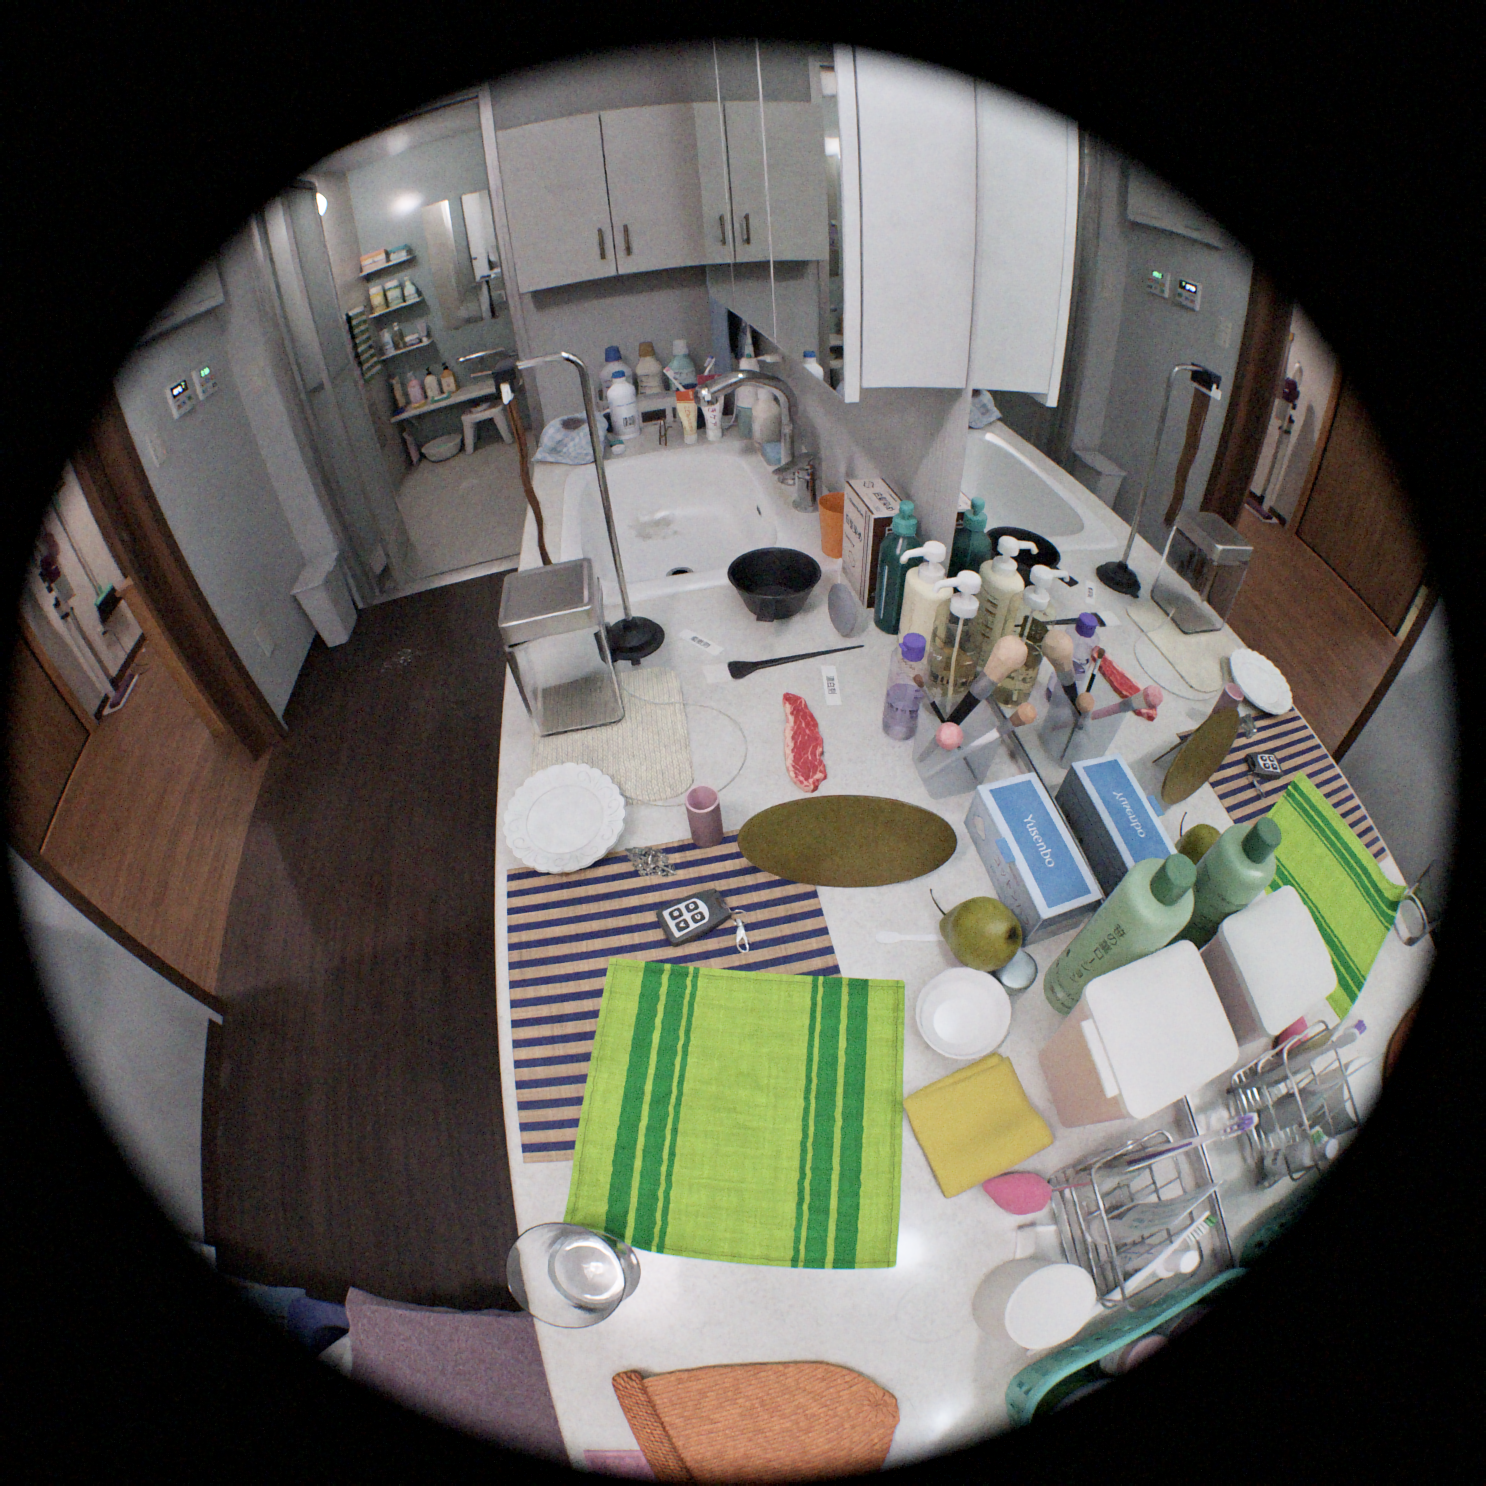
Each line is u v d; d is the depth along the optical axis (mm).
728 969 559
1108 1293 313
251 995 1299
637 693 789
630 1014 534
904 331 534
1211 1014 340
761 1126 464
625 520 1313
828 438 1099
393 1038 1253
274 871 1559
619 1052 511
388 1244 925
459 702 1954
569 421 1246
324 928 1440
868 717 748
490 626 2203
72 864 1575
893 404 786
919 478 778
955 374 576
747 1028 521
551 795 673
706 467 1272
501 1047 519
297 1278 820
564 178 1218
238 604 1657
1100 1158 365
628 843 655
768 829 579
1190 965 368
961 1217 397
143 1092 834
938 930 571
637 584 934
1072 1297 283
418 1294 855
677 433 1357
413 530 2796
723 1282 378
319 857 1588
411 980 1351
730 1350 336
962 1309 341
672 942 568
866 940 571
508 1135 465
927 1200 411
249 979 1329
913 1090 476
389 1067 1205
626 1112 476
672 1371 323
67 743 1903
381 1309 536
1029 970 516
